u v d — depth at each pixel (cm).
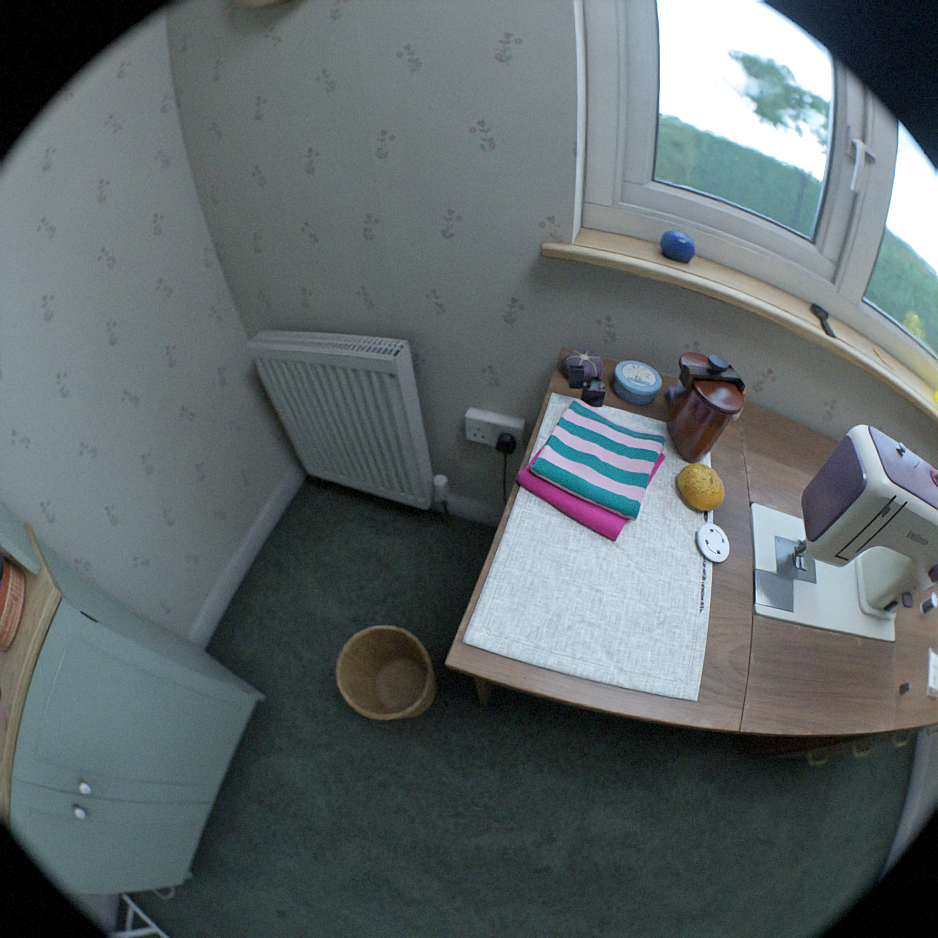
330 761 89.7
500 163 47.5
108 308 53.9
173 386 82.2
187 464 94.4
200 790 66.8
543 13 21.1
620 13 20.5
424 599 120.5
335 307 84.6
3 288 22.5
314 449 121.6
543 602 42.5
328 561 129.9
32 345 36.4
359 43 29.9
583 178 53.9
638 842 68.3
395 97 40.0
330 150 50.9
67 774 26.7
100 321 53.1
